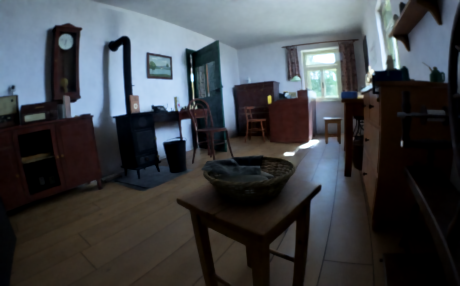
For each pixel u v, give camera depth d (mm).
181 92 3567
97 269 758
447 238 299
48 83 1589
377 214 912
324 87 4581
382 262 706
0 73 1049
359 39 3868
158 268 825
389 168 853
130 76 2203
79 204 1495
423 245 712
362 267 713
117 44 2184
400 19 929
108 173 2359
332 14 3068
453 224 287
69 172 1556
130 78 2206
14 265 578
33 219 1117
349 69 4020
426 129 733
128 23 2434
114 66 2352
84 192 1792
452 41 325
